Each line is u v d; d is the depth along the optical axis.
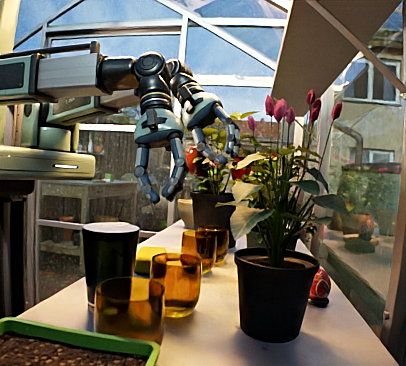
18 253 1.095
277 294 0.388
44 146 0.942
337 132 8.932
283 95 1.053
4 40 0.851
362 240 1.087
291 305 0.393
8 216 1.048
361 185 1.120
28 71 0.599
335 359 0.363
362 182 1.118
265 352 0.377
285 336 0.401
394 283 0.431
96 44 0.611
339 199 0.384
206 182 1.438
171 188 0.509
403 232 0.421
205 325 0.443
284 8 1.056
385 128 8.735
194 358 0.355
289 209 0.449
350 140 8.890
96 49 0.613
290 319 0.397
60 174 0.936
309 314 0.498
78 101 0.848
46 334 0.300
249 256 0.479
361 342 0.405
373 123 8.776
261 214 0.377
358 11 0.476
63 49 0.623
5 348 0.269
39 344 0.287
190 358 0.355
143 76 0.571
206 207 0.919
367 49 0.421
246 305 0.415
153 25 1.778
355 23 0.518
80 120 0.946
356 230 1.104
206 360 0.353
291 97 1.070
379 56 8.672
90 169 1.059
